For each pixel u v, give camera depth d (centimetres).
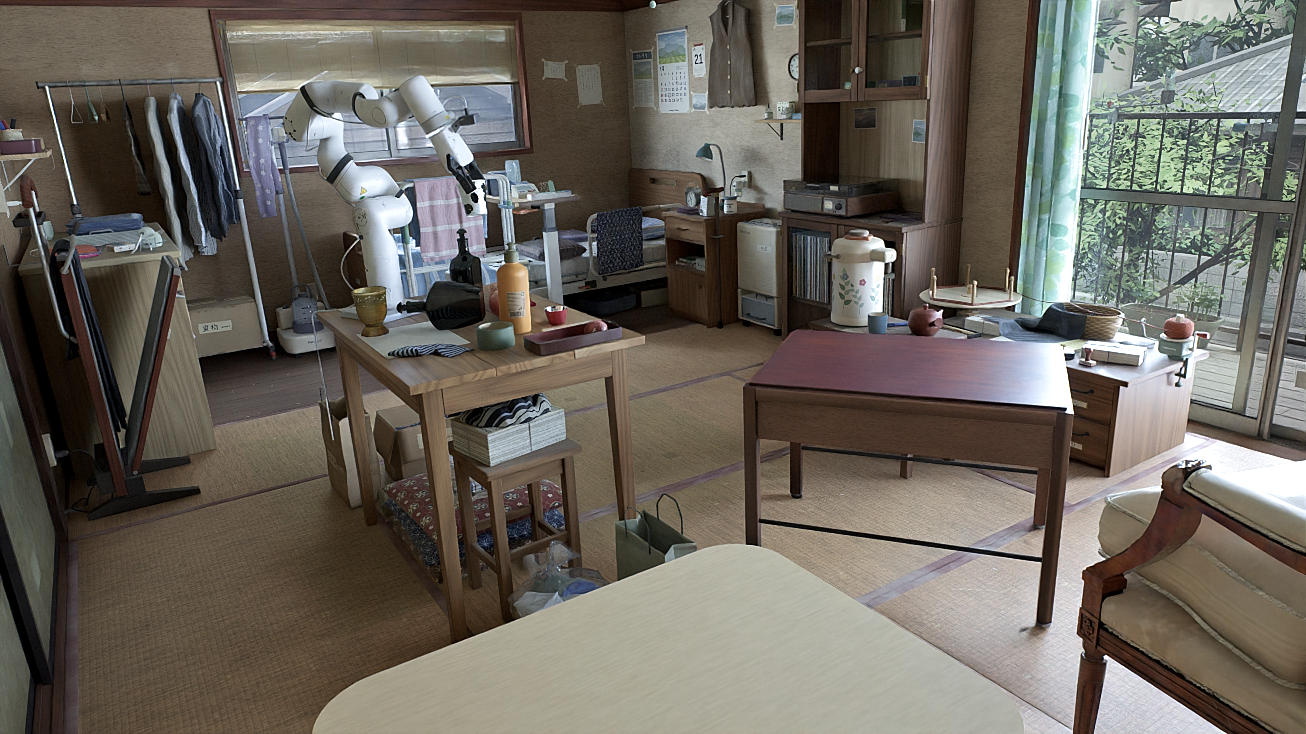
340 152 242.7
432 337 222.8
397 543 263.4
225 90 459.8
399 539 265.8
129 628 226.2
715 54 496.1
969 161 374.0
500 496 210.3
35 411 283.4
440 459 196.4
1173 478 134.0
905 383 212.1
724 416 353.9
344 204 507.7
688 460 313.2
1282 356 296.8
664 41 544.2
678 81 540.3
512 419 211.3
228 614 230.4
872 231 375.7
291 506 291.9
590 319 233.4
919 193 395.5
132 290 317.2
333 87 230.3
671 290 511.0
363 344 219.5
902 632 123.5
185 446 339.0
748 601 132.8
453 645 125.5
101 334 300.1
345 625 223.0
